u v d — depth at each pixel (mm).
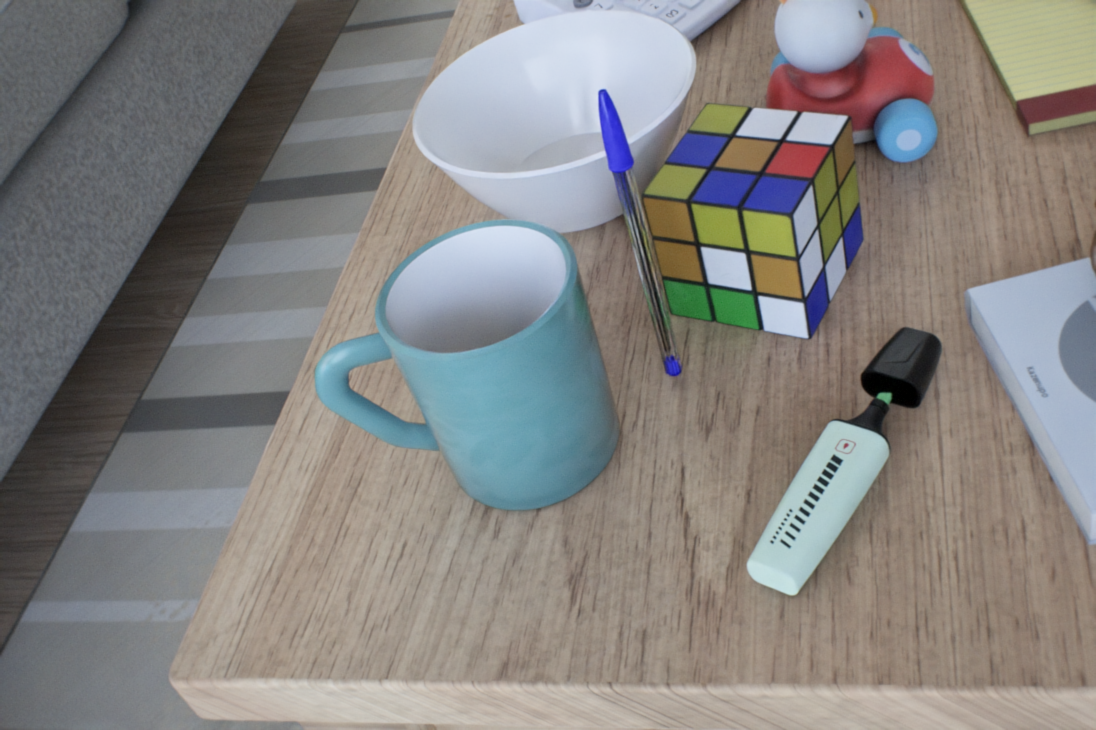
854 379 532
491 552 511
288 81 1798
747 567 476
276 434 596
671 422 540
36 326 1128
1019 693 414
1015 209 585
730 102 708
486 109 693
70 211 1182
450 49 835
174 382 1341
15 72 1077
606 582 486
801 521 464
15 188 1124
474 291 532
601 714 466
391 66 1743
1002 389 509
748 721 453
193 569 1134
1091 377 476
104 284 1225
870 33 671
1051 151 610
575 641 470
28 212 1127
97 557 1175
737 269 545
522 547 509
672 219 543
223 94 1457
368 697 484
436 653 481
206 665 504
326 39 1867
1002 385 510
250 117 1747
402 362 473
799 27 608
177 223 1588
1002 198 593
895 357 512
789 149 540
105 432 1317
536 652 471
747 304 558
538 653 470
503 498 514
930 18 721
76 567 1172
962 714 427
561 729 562
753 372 550
